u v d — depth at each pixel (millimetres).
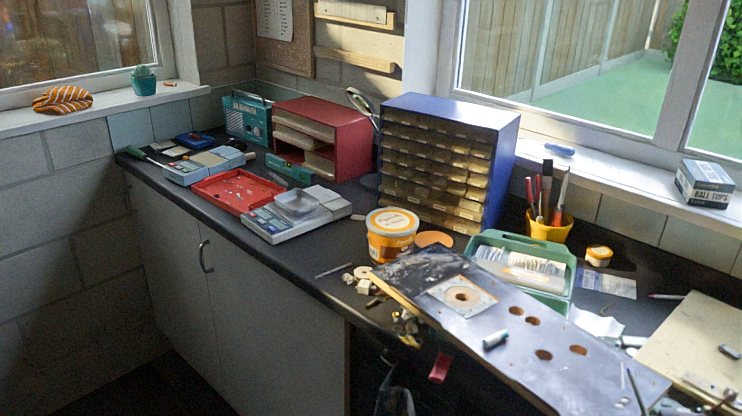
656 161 1275
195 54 1831
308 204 1364
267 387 1518
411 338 973
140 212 1791
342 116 1563
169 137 1857
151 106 1768
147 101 1733
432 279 1051
